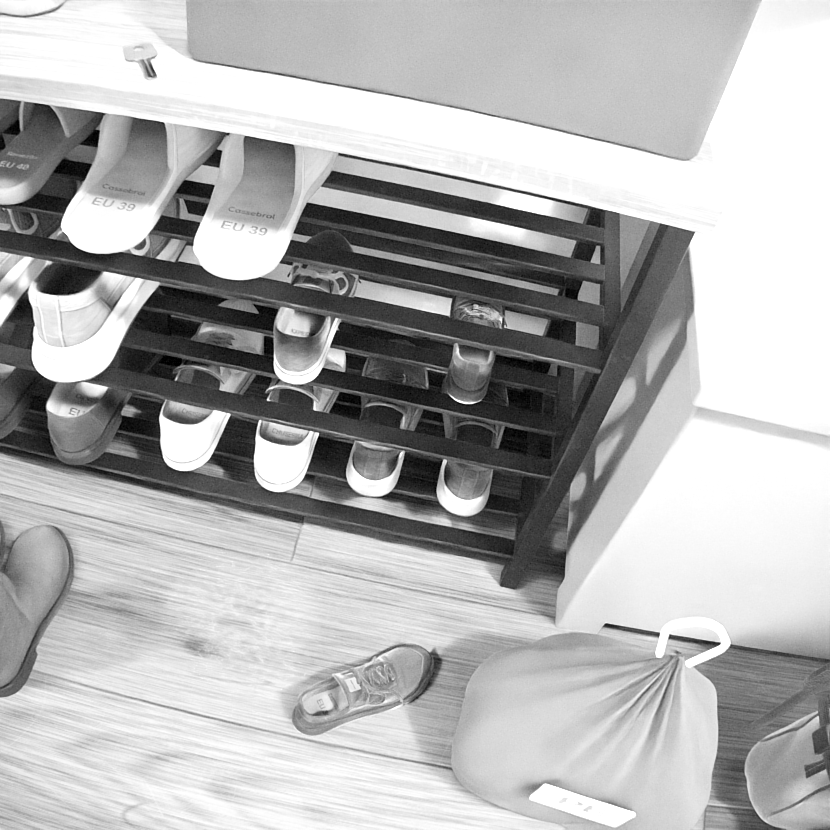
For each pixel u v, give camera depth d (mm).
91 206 662
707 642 934
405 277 682
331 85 528
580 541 869
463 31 483
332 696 823
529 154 509
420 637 893
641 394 752
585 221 875
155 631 852
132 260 652
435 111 524
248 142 747
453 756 753
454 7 472
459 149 502
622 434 791
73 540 901
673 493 678
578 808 692
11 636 740
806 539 702
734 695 896
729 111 780
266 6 487
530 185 514
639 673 617
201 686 823
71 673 808
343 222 714
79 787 738
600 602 842
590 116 515
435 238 718
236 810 752
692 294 623
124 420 928
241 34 504
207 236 656
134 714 793
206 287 645
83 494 939
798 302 634
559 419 821
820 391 575
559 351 655
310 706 813
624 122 514
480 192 909
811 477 634
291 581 912
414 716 837
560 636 746
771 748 775
